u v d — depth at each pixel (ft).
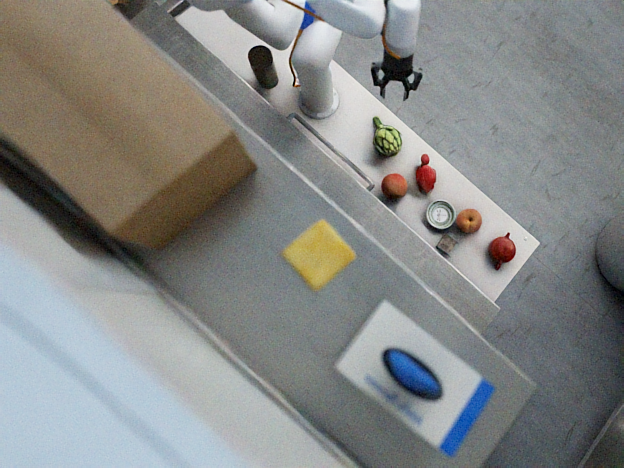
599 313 7.933
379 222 4.348
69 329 1.149
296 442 1.973
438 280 4.318
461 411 2.261
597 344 7.808
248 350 2.354
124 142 1.938
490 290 4.760
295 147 4.376
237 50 4.885
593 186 8.445
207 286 2.388
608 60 9.098
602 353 7.788
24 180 2.176
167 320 2.032
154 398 1.146
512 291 7.771
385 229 4.342
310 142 4.410
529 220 8.100
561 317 7.810
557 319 7.791
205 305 2.367
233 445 1.160
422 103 8.260
